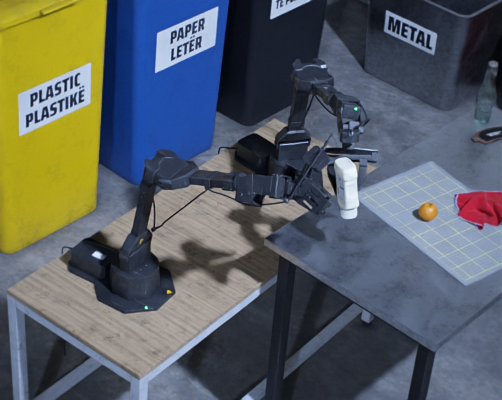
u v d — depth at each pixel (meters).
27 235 4.353
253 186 2.907
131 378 3.120
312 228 3.328
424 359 3.093
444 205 3.445
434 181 3.533
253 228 3.593
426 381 3.145
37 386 3.856
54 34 3.971
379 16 5.288
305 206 2.967
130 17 4.277
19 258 4.333
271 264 3.469
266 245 3.291
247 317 4.171
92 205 4.546
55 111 4.149
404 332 3.057
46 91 4.070
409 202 3.445
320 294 4.289
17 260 4.324
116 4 4.300
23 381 3.499
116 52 4.421
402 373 4.009
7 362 3.930
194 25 4.482
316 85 3.378
